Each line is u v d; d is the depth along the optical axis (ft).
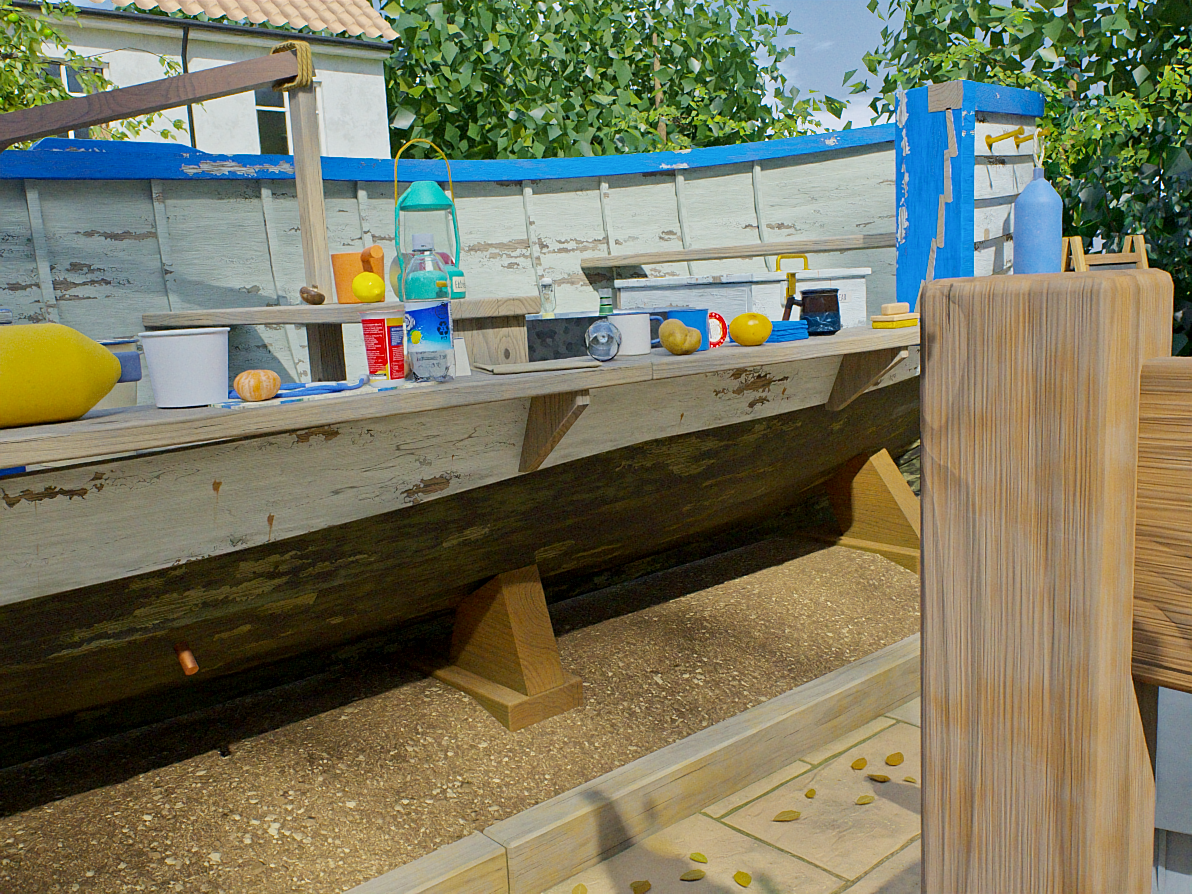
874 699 7.763
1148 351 0.977
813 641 8.817
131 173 9.130
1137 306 0.953
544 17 72.181
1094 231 19.592
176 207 9.575
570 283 12.222
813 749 7.318
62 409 4.277
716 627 8.813
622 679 7.898
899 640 9.061
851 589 9.794
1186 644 0.974
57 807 6.107
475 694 7.391
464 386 5.213
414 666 7.990
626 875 5.867
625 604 9.408
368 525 5.789
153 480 4.738
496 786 6.628
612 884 5.787
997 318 1.000
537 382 5.508
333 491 5.417
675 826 6.365
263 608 5.831
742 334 6.774
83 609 4.925
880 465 10.739
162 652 5.644
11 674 5.075
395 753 6.757
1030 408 0.988
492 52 60.627
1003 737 1.059
